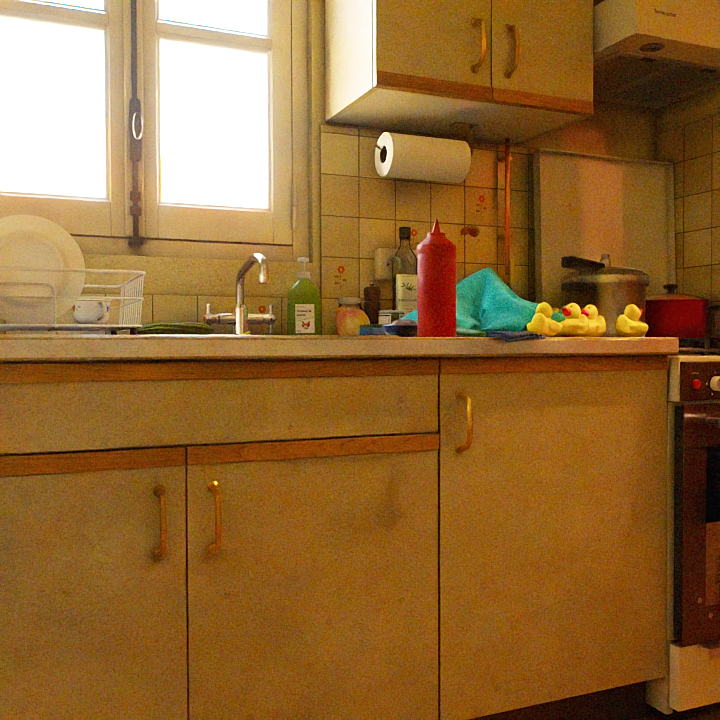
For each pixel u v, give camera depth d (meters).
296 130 2.108
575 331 1.729
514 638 1.678
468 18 1.902
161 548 1.345
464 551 1.625
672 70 2.160
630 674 1.803
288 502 1.475
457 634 1.623
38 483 1.305
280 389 1.464
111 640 1.355
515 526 1.673
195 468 1.405
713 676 1.863
